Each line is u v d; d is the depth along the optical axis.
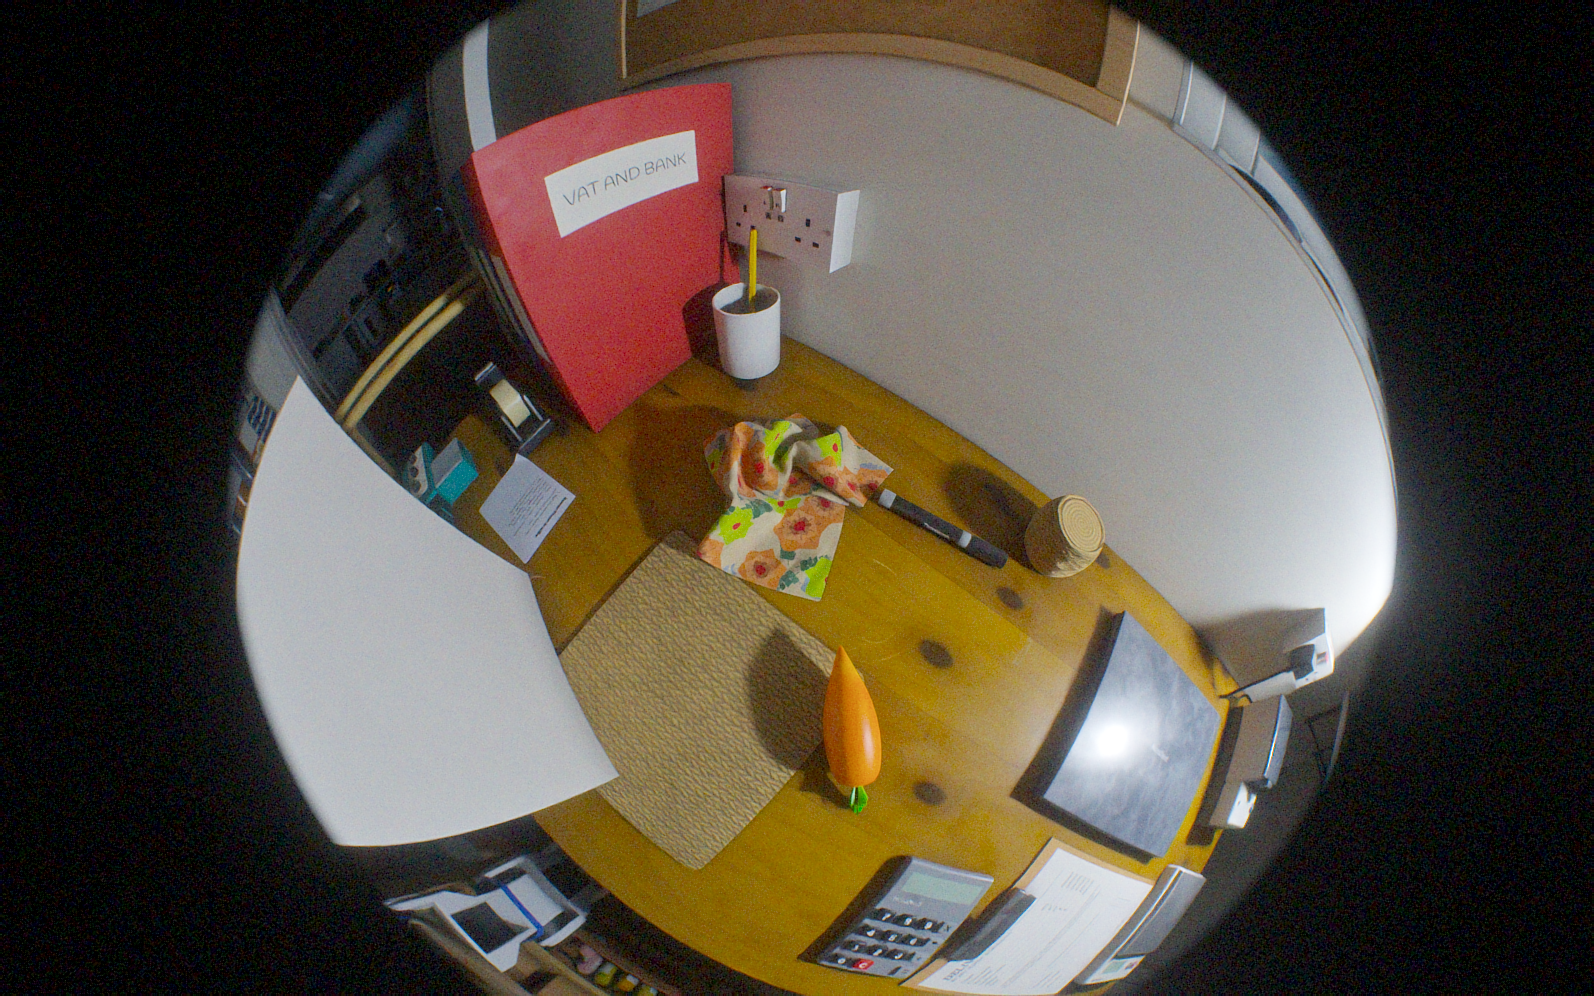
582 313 0.269
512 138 0.093
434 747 0.074
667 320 0.367
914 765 0.245
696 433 0.382
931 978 0.112
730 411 0.399
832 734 0.227
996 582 0.324
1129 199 0.119
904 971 0.118
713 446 0.364
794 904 0.177
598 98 0.233
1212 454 0.190
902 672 0.283
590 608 0.288
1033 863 0.183
